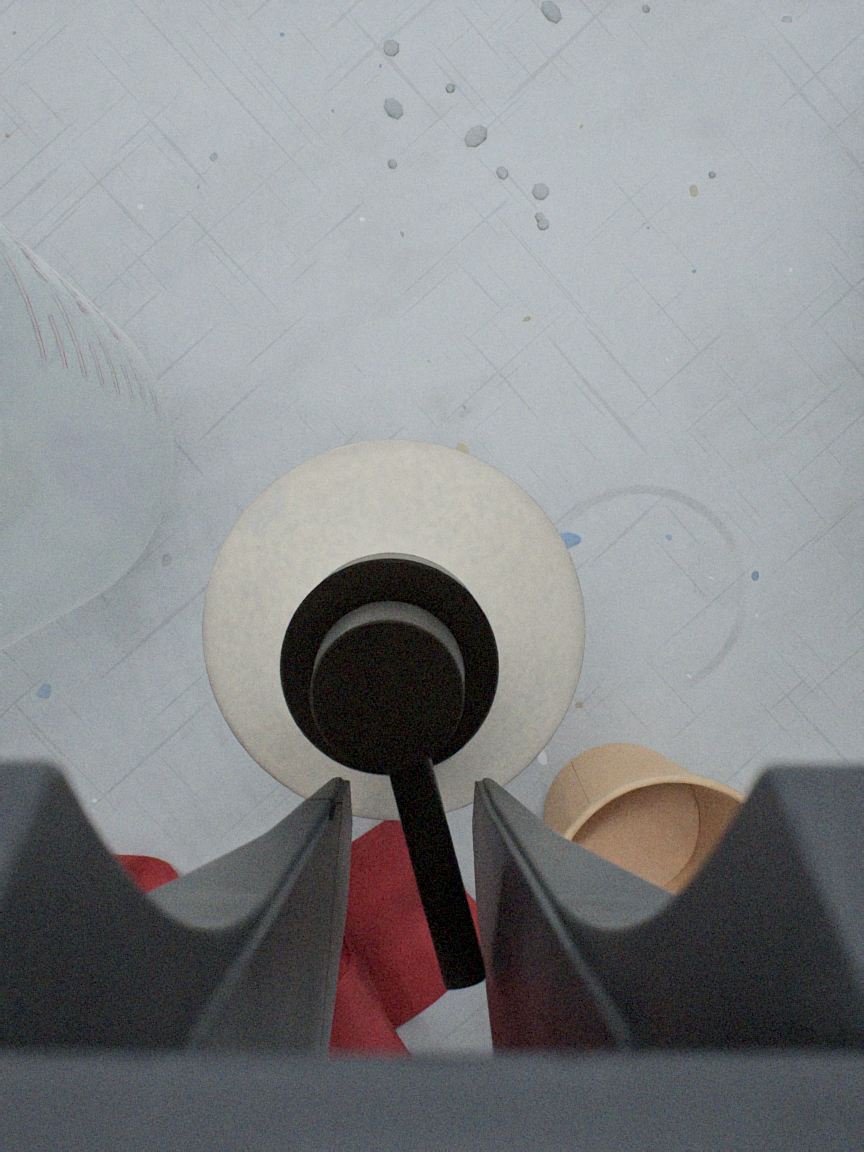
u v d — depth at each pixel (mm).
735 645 293
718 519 290
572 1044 73
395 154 282
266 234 283
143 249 282
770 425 289
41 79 279
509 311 285
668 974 51
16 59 278
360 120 281
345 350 285
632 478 289
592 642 292
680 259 285
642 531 290
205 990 62
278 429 286
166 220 282
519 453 288
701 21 281
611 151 283
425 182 282
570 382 287
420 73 280
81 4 278
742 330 287
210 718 292
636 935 57
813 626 293
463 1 279
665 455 289
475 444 288
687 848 290
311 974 106
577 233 284
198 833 294
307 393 286
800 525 291
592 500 289
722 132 283
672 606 292
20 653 290
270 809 294
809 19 281
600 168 283
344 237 283
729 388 288
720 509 290
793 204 285
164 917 53
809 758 296
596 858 99
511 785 295
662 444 289
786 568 292
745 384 288
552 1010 81
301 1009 99
